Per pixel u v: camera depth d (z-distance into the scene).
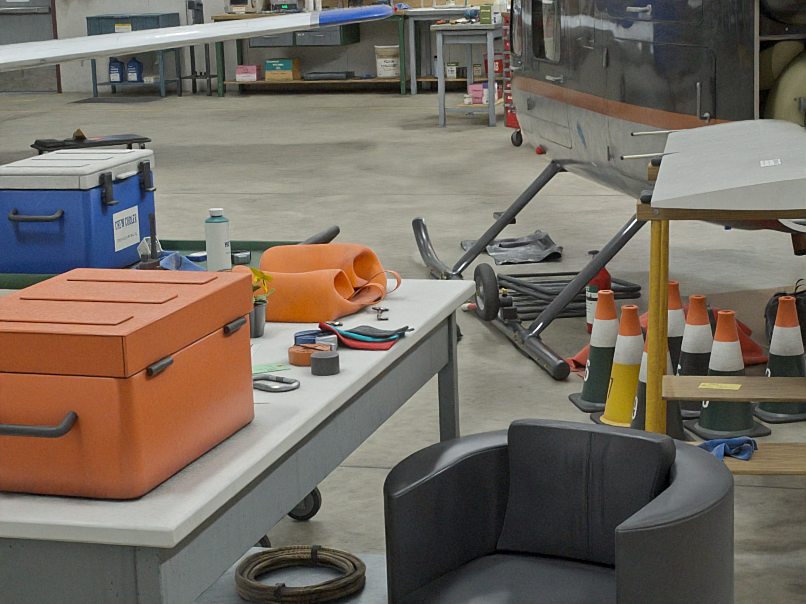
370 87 20.464
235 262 5.089
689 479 3.467
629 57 7.135
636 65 7.073
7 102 20.518
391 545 3.493
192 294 2.805
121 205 5.052
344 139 15.483
